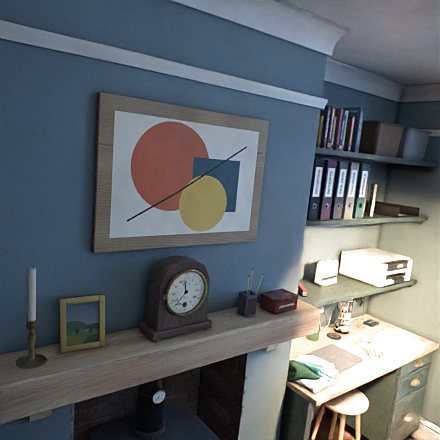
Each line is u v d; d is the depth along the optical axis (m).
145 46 1.327
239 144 1.602
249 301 1.665
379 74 2.540
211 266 1.660
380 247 3.061
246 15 1.522
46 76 1.167
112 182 1.317
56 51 1.170
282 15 1.591
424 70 2.325
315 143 1.903
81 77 1.225
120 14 1.260
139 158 1.358
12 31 1.084
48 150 1.207
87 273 1.348
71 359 1.233
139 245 1.417
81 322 1.299
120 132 1.303
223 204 1.608
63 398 1.175
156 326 1.398
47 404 1.149
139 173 1.367
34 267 1.243
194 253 1.596
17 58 1.114
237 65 1.558
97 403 1.868
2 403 1.073
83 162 1.274
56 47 1.162
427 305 2.779
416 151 2.612
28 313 1.166
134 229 1.394
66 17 1.169
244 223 1.694
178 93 1.429
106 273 1.388
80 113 1.242
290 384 2.081
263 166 1.701
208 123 1.497
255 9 1.524
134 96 1.335
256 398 1.980
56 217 1.255
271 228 1.831
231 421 2.003
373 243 3.048
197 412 2.270
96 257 1.356
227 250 1.696
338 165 2.129
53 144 1.212
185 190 1.489
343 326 2.727
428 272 2.769
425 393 2.798
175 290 1.410
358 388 2.733
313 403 1.958
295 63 1.736
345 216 2.231
